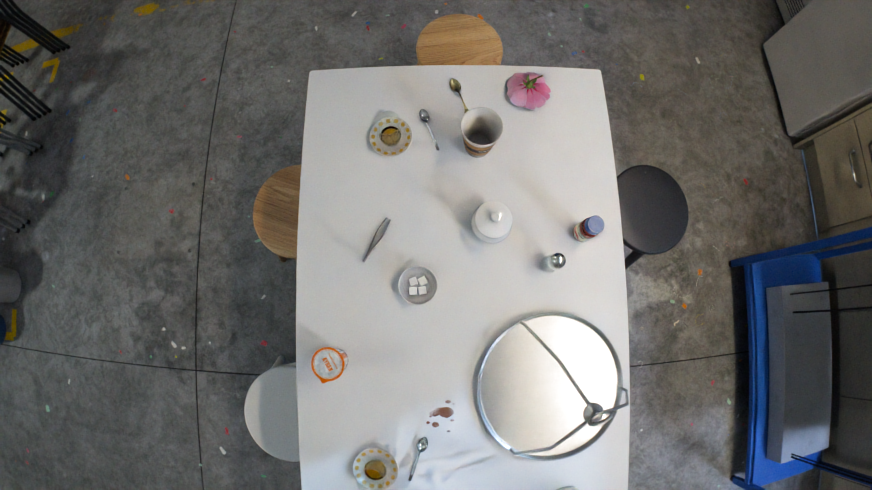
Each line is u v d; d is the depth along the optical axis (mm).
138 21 1920
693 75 1887
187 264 1694
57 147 1788
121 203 1738
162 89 1841
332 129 1010
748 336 1558
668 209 1300
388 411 899
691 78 1883
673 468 1565
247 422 1166
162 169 1768
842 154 1497
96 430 1547
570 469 878
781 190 1791
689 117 1844
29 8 1976
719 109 1858
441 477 874
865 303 1371
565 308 943
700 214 1761
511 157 1002
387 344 925
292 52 1873
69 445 1525
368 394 905
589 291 950
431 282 938
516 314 939
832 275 1642
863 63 1240
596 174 998
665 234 1284
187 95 1834
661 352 1655
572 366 918
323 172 990
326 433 887
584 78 1044
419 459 881
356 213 974
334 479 869
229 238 1716
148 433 1558
